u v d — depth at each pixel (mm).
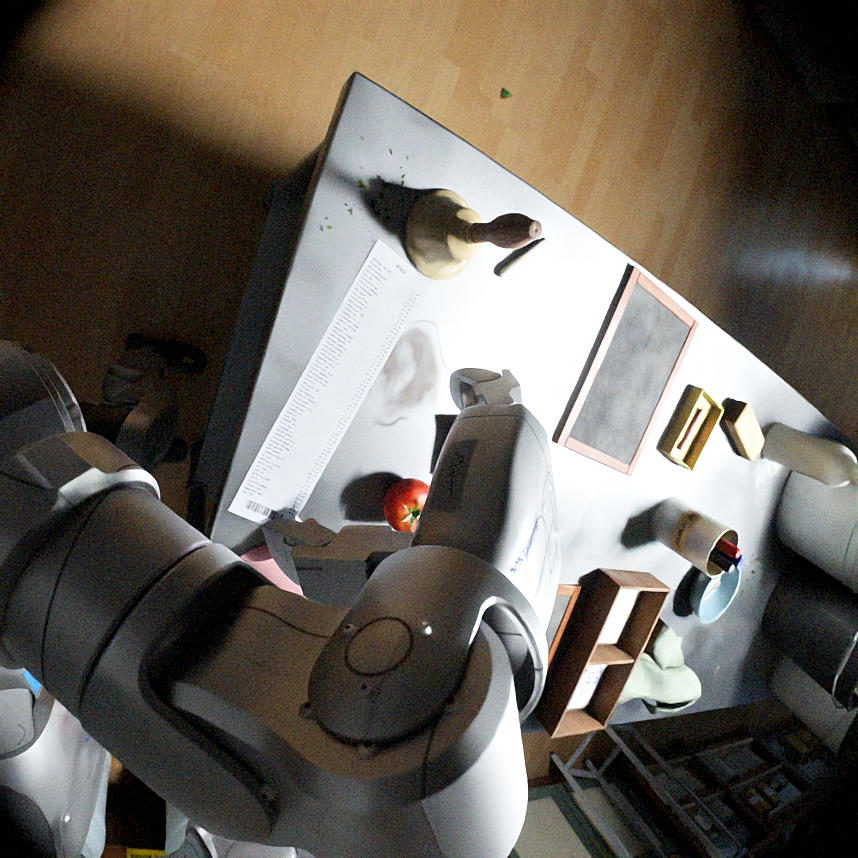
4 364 147
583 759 2656
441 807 84
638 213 1682
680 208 1756
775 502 924
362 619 115
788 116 1871
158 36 995
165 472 1295
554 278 553
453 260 451
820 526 845
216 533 479
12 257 1006
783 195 1987
